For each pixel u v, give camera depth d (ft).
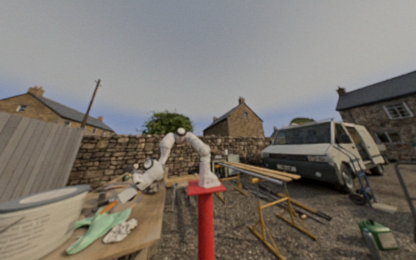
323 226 4.549
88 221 1.656
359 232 4.221
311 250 3.556
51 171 7.224
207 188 2.808
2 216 1.082
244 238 4.104
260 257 3.368
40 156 6.527
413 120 27.690
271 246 3.634
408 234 4.049
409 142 27.969
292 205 6.234
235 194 7.909
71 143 8.483
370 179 10.162
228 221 5.074
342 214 5.303
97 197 2.671
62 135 7.733
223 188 2.774
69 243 1.356
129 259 2.298
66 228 1.376
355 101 37.909
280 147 11.566
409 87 29.388
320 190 8.121
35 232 1.163
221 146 15.171
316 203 6.359
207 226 2.634
